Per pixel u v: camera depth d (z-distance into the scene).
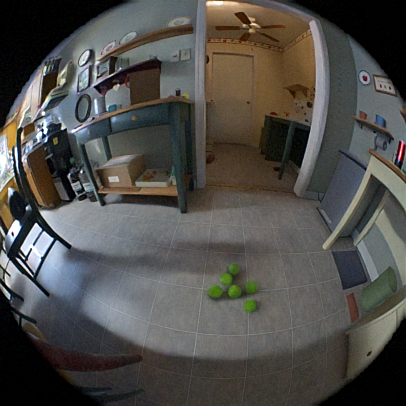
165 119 0.611
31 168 0.540
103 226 0.899
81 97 0.632
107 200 1.168
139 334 0.398
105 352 0.259
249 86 1.953
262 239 0.854
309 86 1.000
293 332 0.392
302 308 0.481
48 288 0.368
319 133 0.811
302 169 1.146
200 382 0.241
